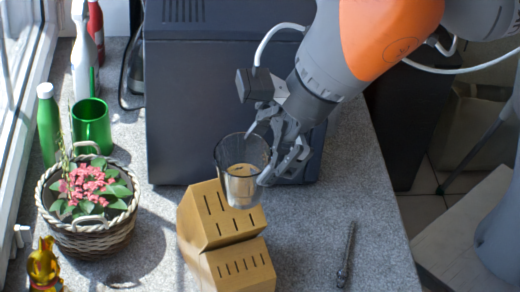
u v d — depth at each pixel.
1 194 1.303
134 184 1.351
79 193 1.280
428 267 1.533
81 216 1.262
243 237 1.238
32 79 1.585
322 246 1.406
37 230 1.372
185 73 1.305
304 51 0.909
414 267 1.380
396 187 2.774
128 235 1.339
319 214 1.472
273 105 1.056
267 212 1.465
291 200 1.497
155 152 1.420
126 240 1.346
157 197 1.472
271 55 1.297
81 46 1.592
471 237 1.610
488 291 1.489
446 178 2.874
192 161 1.445
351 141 1.657
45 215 1.256
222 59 1.293
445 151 2.835
